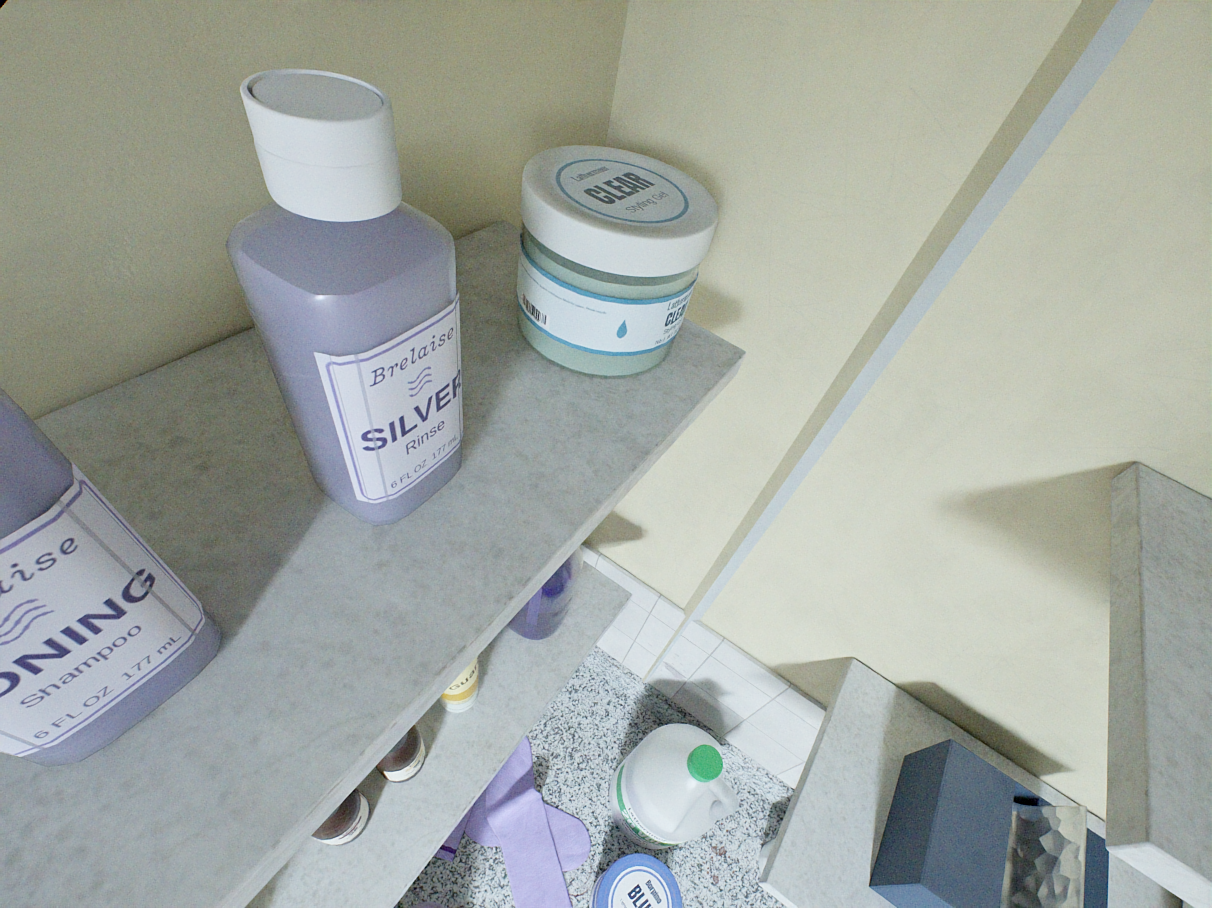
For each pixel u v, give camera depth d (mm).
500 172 362
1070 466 392
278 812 155
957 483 447
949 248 344
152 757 157
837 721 591
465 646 195
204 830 149
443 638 195
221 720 166
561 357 292
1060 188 309
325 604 194
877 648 616
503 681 513
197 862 145
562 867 857
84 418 222
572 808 914
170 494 209
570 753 966
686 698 940
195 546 198
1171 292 309
